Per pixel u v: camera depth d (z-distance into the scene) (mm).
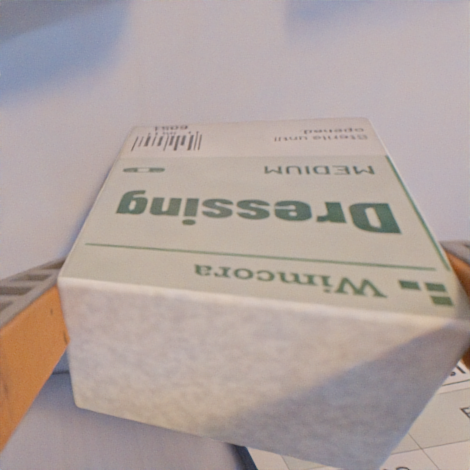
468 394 170
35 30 136
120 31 136
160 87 147
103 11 132
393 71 144
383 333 65
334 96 149
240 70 143
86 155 164
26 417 237
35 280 98
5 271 204
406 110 152
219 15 133
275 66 143
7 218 183
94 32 136
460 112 153
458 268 68
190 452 198
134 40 137
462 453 156
